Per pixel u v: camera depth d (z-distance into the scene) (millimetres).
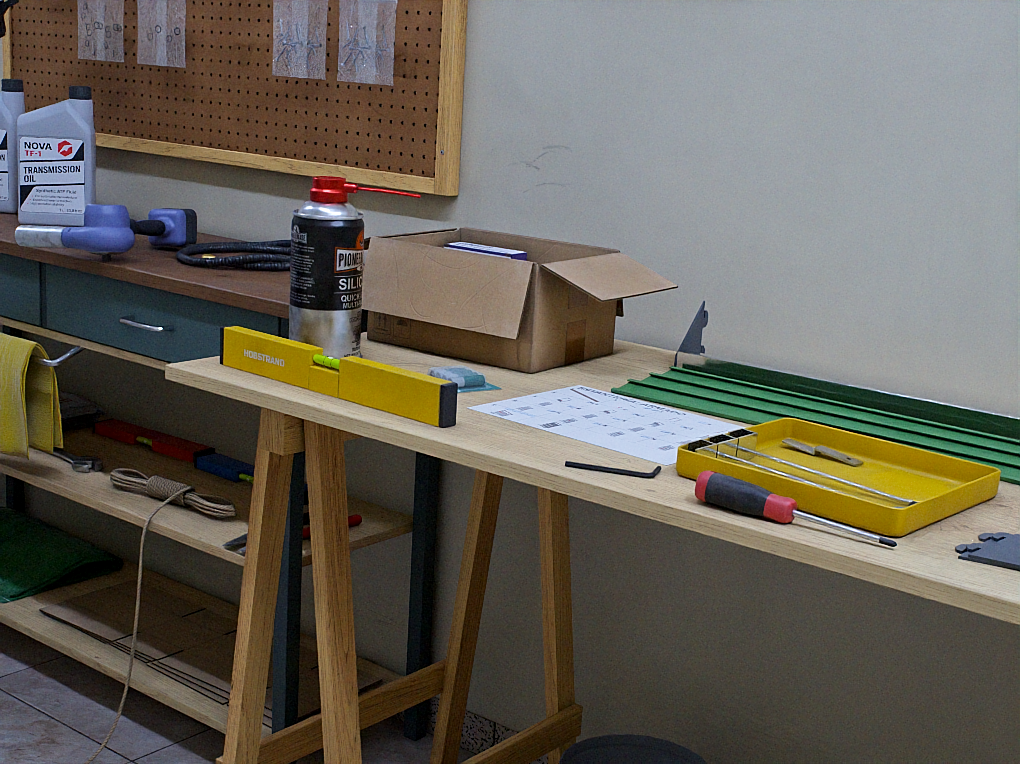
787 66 1983
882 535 1355
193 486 2616
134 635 2438
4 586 2858
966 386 1889
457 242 2198
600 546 2302
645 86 2129
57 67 2972
